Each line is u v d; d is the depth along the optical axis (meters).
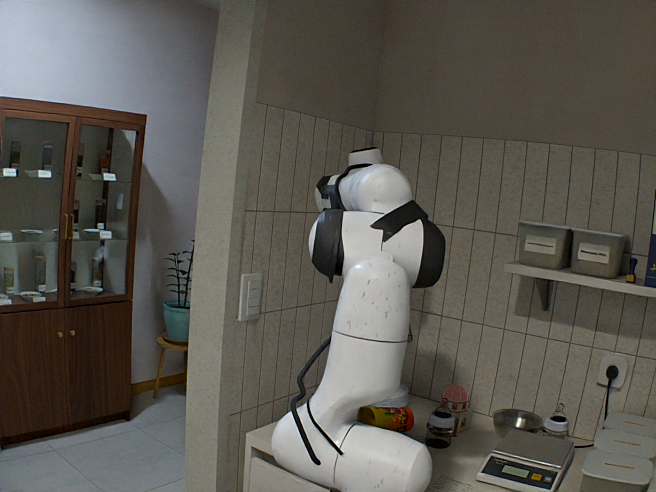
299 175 1.571
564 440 1.322
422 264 0.867
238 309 1.449
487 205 1.627
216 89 1.403
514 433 1.368
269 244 1.512
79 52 2.962
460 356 1.685
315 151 1.614
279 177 1.506
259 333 1.528
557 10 1.464
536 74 1.520
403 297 0.801
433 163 1.723
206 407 1.455
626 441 1.169
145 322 3.679
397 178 0.929
